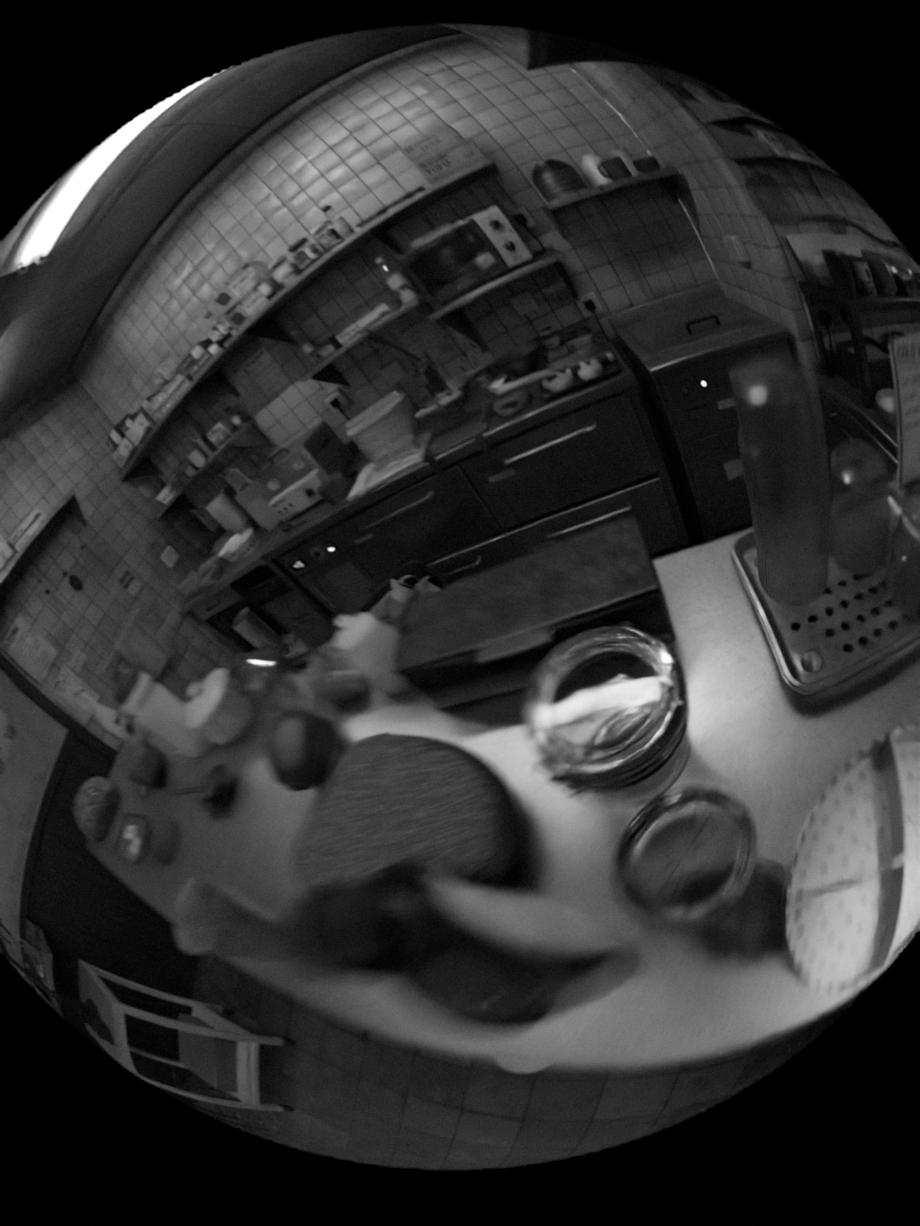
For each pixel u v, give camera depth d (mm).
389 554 1687
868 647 208
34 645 1326
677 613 346
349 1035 900
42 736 1243
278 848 410
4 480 1246
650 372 1050
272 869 392
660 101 404
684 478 1403
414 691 466
